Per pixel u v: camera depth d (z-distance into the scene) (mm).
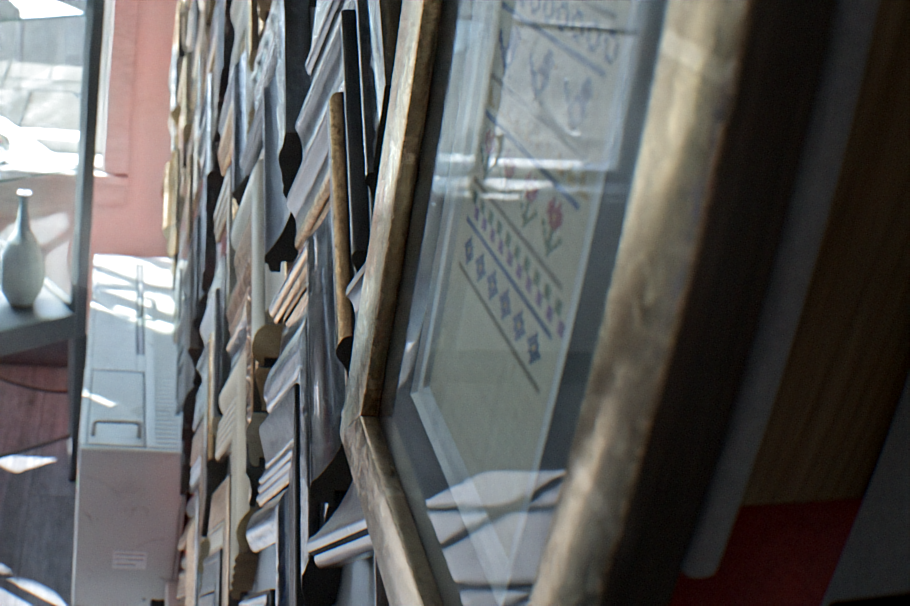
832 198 168
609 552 180
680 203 169
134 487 1804
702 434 174
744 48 155
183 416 1608
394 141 355
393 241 354
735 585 257
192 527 1382
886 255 188
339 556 538
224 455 1148
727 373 171
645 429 173
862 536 196
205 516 1253
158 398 1943
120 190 2816
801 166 167
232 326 1124
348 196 634
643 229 181
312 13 899
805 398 196
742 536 258
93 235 2863
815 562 226
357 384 380
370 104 584
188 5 2242
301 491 665
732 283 166
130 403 1921
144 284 2380
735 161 160
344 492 630
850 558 199
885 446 194
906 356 195
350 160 606
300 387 697
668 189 173
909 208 186
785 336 173
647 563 181
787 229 170
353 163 605
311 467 624
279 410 776
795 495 203
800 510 235
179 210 2078
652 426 173
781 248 171
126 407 1907
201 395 1386
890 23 175
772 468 201
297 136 849
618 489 180
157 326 2199
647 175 181
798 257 169
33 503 2386
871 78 178
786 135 159
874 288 190
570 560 195
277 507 751
